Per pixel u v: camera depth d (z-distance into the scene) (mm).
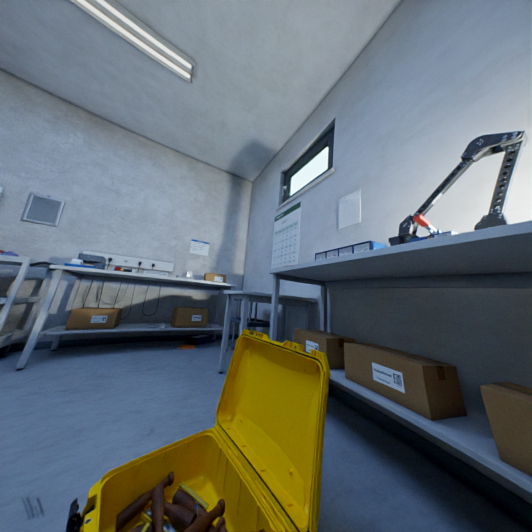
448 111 1304
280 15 1853
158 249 3064
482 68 1233
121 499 686
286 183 2924
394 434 1244
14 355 2224
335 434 1157
